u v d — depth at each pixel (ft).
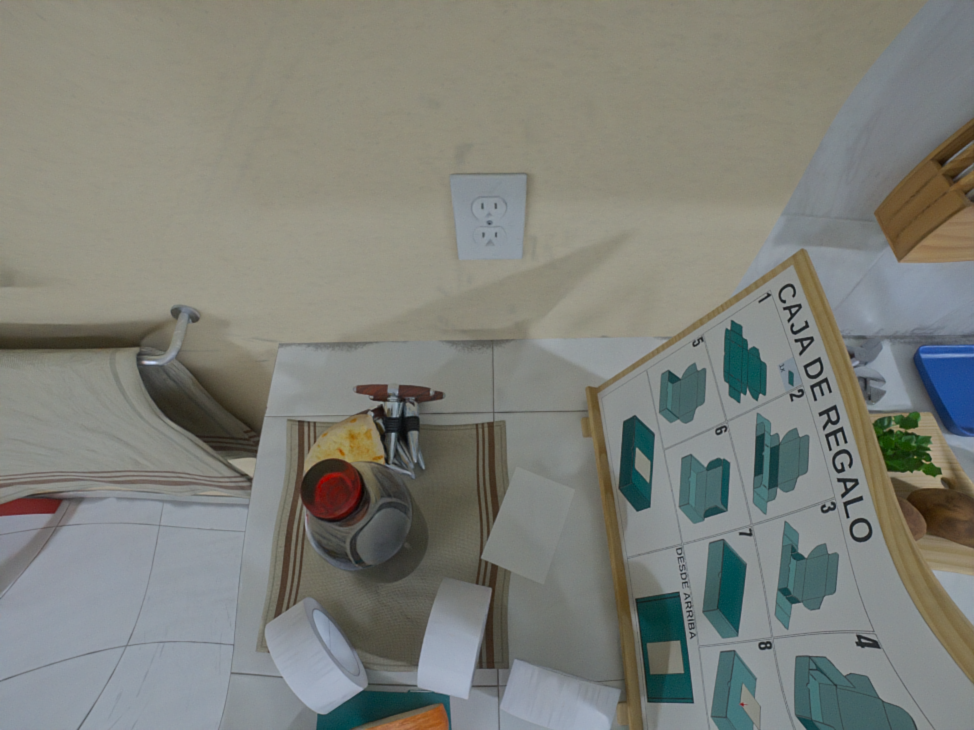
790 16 1.082
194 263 1.814
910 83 1.245
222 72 1.163
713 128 1.374
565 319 2.216
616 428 2.012
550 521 1.969
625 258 1.869
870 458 1.146
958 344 2.360
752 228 1.734
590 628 1.797
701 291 2.058
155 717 4.083
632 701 1.612
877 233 1.728
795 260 1.438
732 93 1.267
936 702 0.998
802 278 1.409
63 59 1.168
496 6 1.073
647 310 2.170
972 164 1.370
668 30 1.118
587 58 1.196
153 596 4.494
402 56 1.178
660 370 1.856
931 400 2.200
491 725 1.642
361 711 1.644
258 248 1.767
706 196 1.606
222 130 1.318
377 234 1.729
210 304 2.047
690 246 1.817
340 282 1.954
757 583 1.358
